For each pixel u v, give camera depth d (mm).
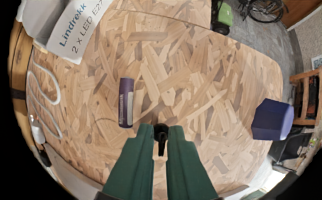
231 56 124
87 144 74
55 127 64
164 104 102
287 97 1254
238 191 56
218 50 124
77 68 96
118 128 89
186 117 101
